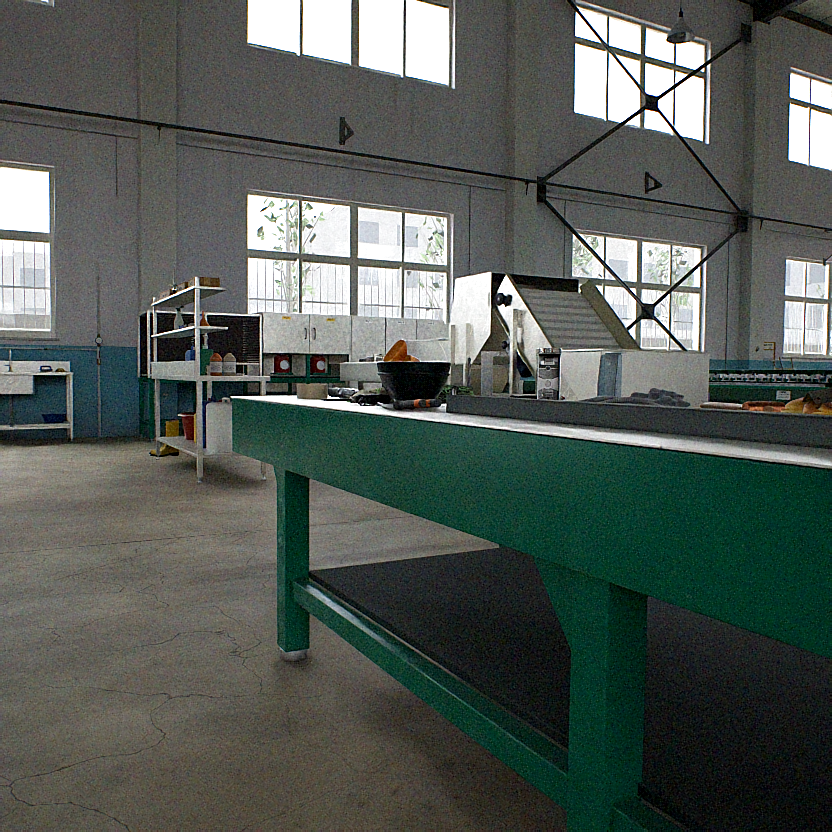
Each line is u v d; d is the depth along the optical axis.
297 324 10.278
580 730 1.151
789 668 1.593
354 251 11.978
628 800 1.131
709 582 0.914
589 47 14.017
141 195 10.091
